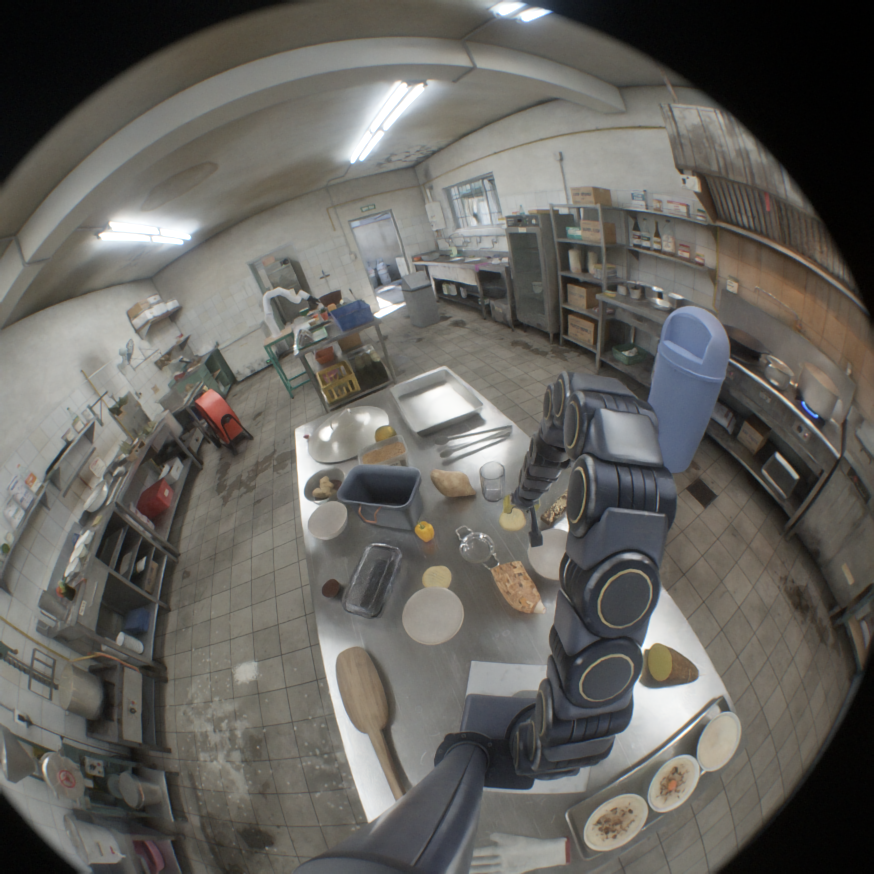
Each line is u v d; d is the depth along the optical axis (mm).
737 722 185
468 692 494
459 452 965
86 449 1905
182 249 3163
